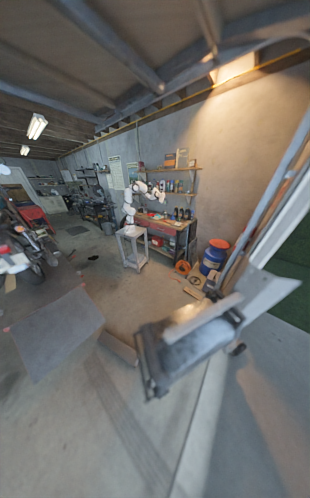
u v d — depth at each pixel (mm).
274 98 1009
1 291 1717
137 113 1721
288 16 435
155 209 2612
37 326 960
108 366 1028
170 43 623
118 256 2532
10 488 590
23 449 688
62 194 6103
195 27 554
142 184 1501
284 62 900
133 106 1090
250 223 914
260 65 949
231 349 998
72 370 1002
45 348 897
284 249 2313
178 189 2024
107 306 1527
